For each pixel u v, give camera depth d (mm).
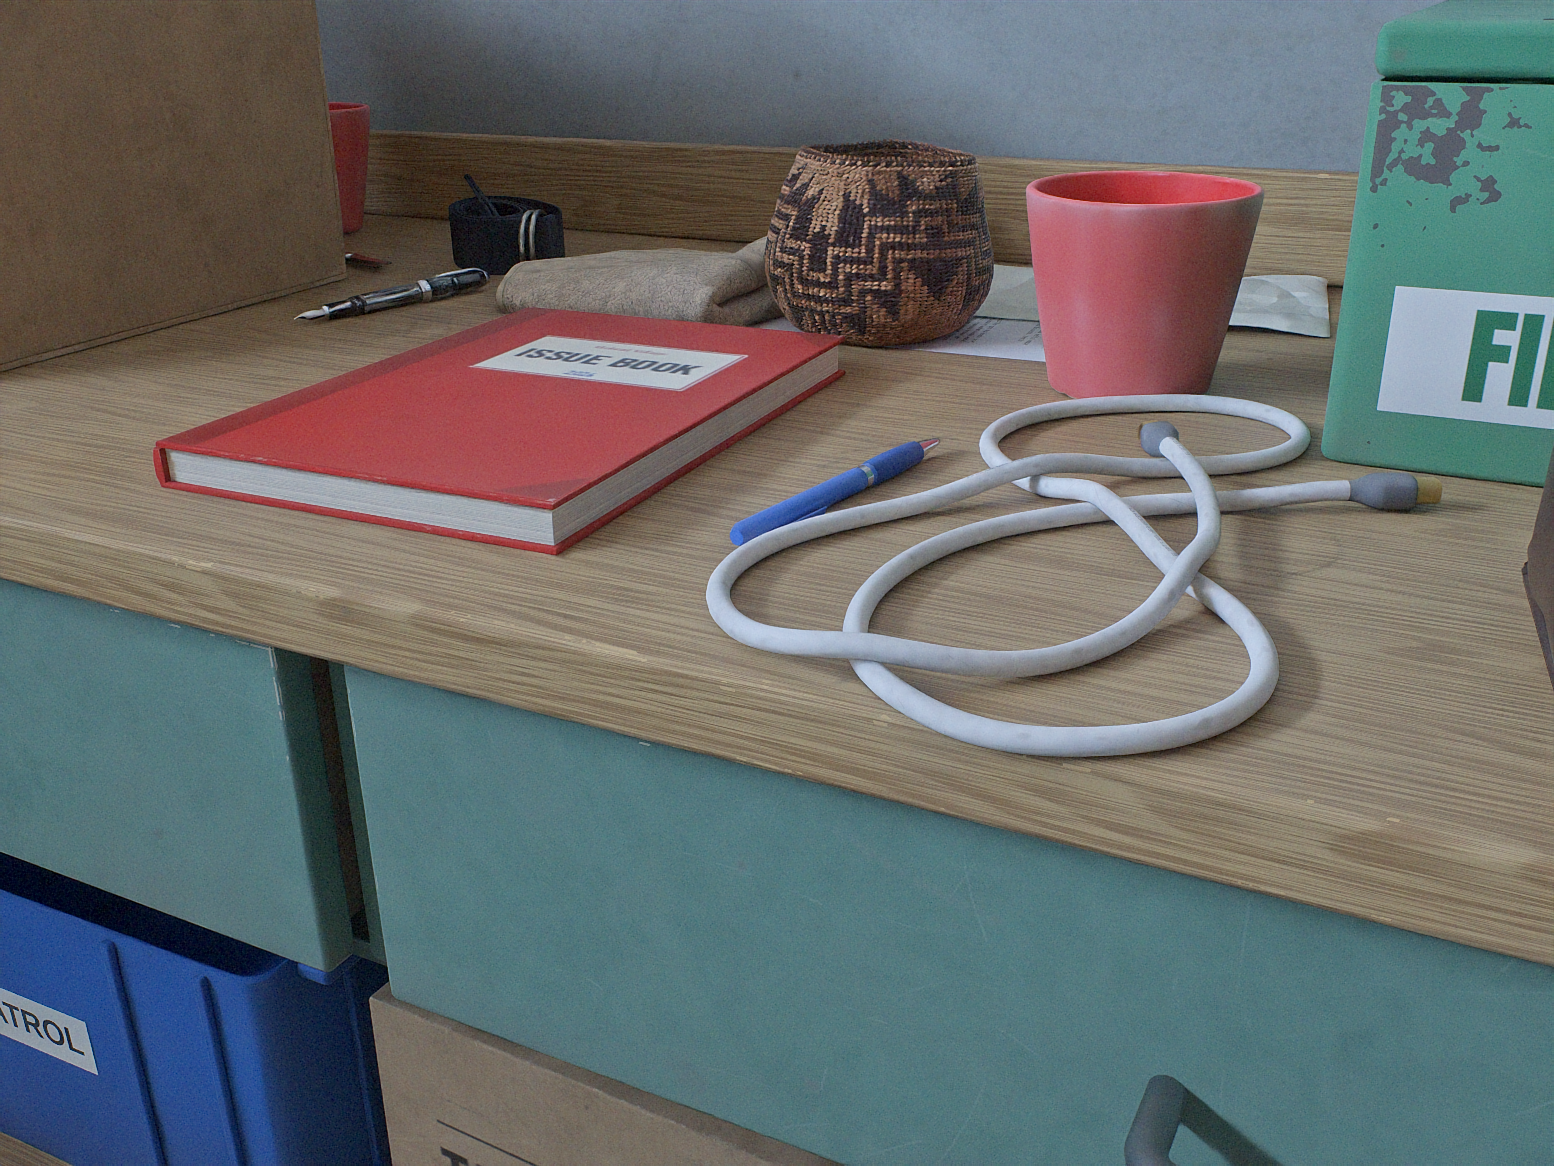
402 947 568
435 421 608
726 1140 749
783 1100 500
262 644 543
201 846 607
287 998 891
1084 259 651
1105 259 645
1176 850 381
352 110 1125
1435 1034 379
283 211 931
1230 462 586
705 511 561
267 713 555
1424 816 355
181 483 594
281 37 906
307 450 574
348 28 1234
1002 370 747
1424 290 561
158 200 845
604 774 484
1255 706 398
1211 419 662
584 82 1148
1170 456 568
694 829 474
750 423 657
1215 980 403
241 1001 878
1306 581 489
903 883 442
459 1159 868
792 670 434
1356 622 459
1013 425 643
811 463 613
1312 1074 400
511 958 540
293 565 517
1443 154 542
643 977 511
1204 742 390
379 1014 858
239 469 579
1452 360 566
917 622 464
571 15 1132
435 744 517
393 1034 858
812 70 1057
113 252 824
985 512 555
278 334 848
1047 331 692
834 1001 473
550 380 666
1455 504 555
